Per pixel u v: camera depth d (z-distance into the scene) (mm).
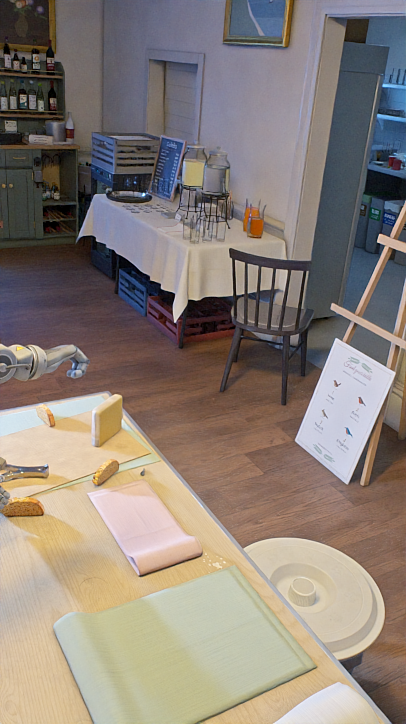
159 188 5094
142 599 1354
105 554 1474
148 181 5322
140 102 5811
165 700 1147
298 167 4002
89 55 6312
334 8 3542
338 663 1253
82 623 1258
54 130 6037
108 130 6534
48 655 1219
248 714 1141
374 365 3031
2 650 1221
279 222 4278
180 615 1324
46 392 3690
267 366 4232
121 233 4666
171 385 3886
